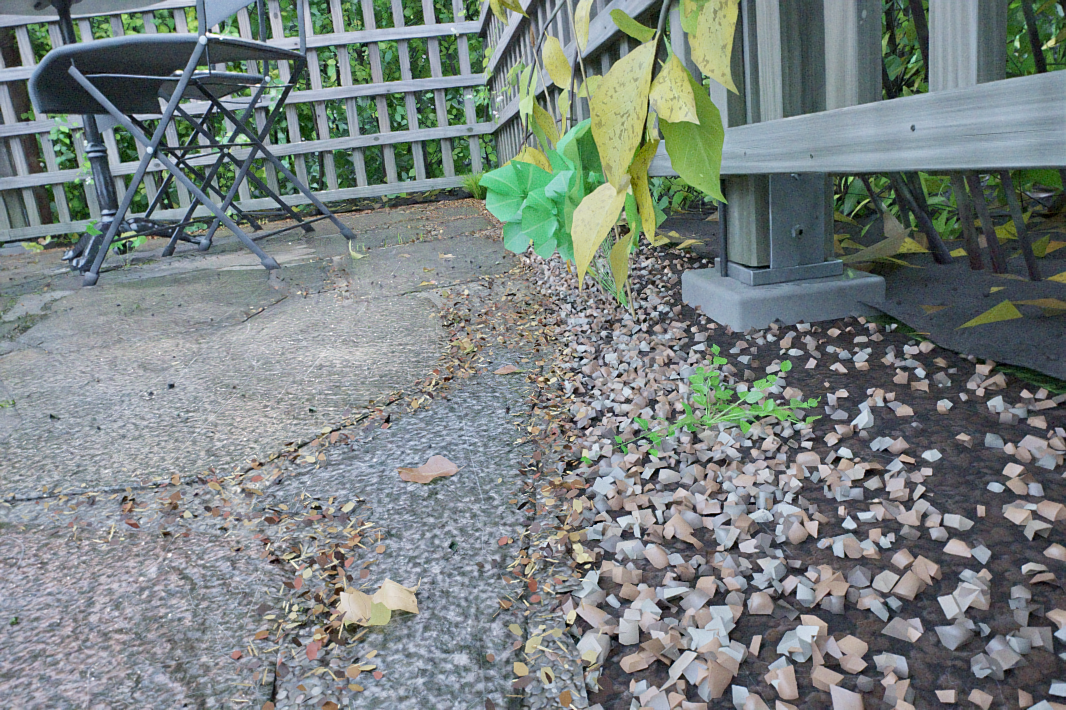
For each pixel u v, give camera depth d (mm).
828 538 358
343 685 288
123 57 1629
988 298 727
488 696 266
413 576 357
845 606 311
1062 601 297
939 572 323
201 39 1402
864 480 416
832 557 347
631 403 559
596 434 514
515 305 925
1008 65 1562
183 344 911
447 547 380
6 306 1440
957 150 381
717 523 381
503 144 2852
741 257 793
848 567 338
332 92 2917
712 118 481
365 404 612
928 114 400
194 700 281
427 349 765
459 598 335
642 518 393
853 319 744
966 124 372
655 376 606
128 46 1454
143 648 317
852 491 397
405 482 460
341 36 2873
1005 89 342
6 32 2934
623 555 363
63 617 346
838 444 466
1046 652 270
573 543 373
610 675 286
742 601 316
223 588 358
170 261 1915
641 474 454
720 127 478
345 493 453
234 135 2129
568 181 820
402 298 1055
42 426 643
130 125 1486
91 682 297
